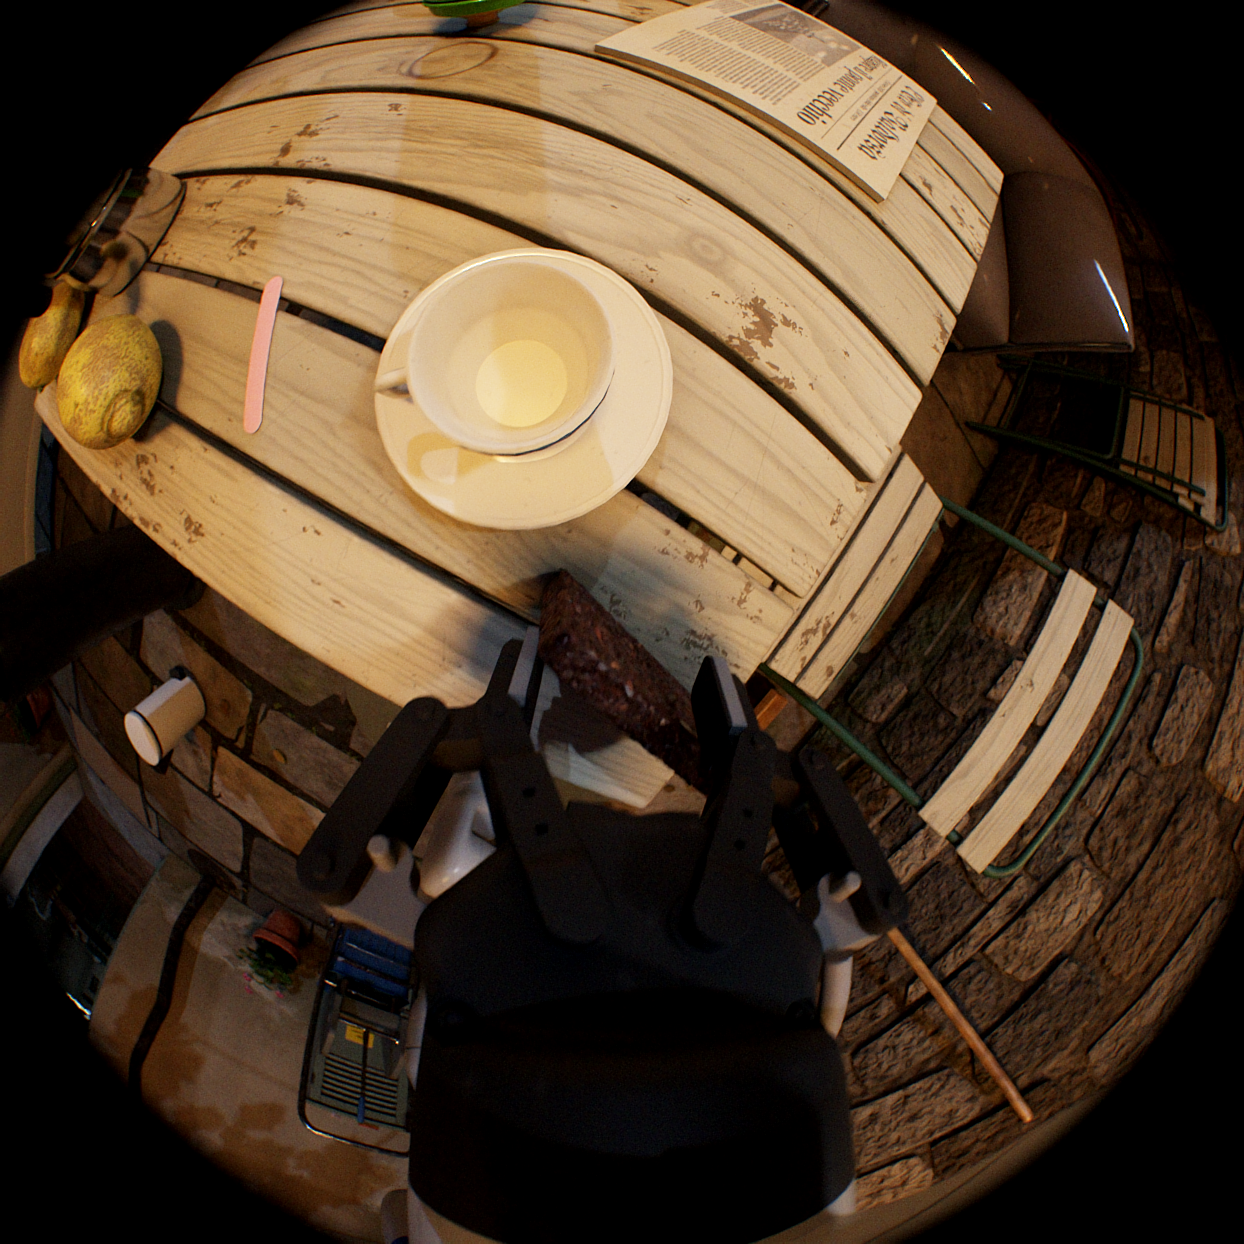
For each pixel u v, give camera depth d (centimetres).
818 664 54.3
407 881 6.7
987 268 33.6
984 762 38.4
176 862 102.8
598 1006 5.1
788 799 11.2
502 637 19.1
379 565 17.0
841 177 11.9
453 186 10.8
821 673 55.0
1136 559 42.2
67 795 64.6
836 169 11.7
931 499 48.2
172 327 9.2
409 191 10.8
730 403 16.8
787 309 15.3
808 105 8.8
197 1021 46.9
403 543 16.9
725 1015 5.1
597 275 12.8
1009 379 86.2
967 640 85.6
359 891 6.2
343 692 92.5
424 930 5.6
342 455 14.9
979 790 37.7
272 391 13.0
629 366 14.9
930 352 16.6
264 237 9.1
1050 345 33.4
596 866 7.5
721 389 16.5
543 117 9.8
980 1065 22.8
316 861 5.6
